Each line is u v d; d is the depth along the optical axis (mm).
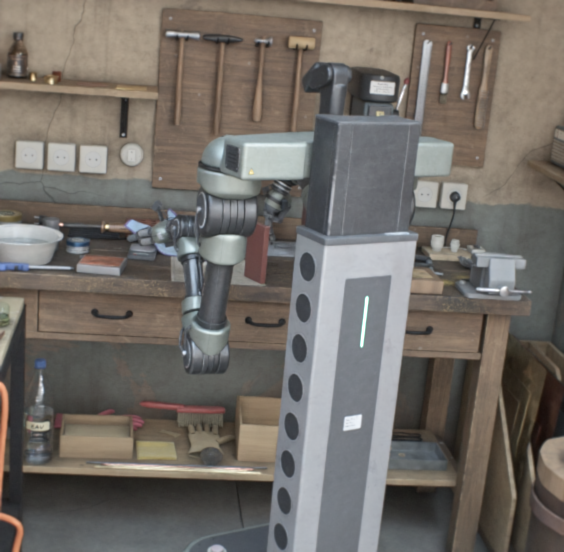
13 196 3437
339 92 2396
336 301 2328
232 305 3040
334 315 2335
